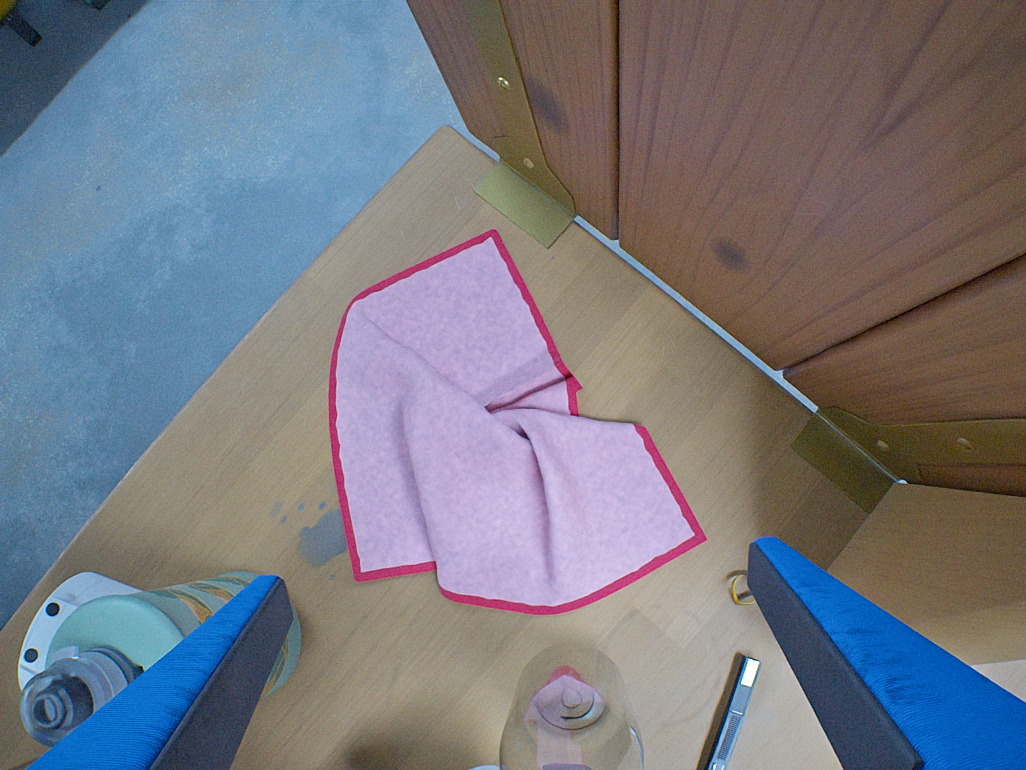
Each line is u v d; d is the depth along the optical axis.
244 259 1.500
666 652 0.395
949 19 0.110
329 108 1.552
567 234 0.446
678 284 0.409
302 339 0.448
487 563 0.406
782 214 0.231
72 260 1.543
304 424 0.438
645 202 0.326
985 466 0.277
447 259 0.448
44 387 1.490
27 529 1.433
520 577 0.408
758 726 0.383
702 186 0.261
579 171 0.359
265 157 1.543
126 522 0.436
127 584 0.429
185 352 1.473
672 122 0.232
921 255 0.185
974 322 0.192
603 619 0.402
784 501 0.405
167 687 0.077
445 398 0.405
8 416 1.486
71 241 1.553
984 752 0.055
